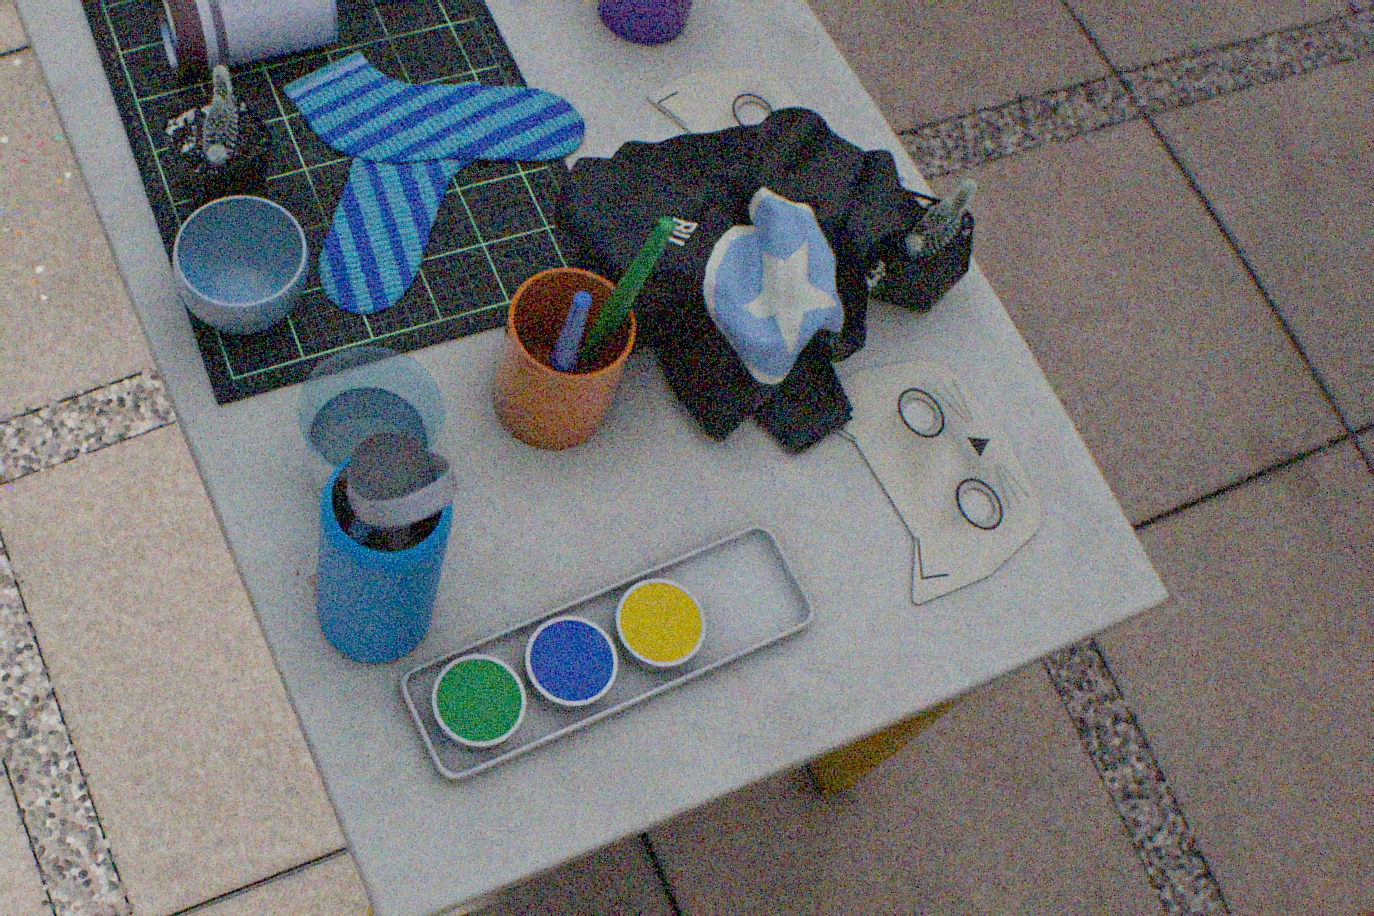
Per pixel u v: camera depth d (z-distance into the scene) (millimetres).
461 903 913
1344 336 1707
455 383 1022
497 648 958
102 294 1688
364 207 1057
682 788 933
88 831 1493
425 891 911
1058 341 1691
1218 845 1497
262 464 1000
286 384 1017
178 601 1570
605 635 940
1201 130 1805
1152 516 1620
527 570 978
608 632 962
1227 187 1776
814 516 994
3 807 1500
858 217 938
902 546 988
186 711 1533
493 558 981
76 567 1581
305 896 1475
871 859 1490
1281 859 1492
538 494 996
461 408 1015
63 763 1516
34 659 1550
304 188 1068
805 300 905
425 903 909
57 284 1692
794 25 1133
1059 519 997
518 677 931
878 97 1801
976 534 989
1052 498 1002
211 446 1004
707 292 924
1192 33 1863
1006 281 1716
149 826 1494
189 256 1007
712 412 981
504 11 1130
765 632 964
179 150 1011
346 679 953
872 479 1004
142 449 1626
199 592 1574
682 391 999
